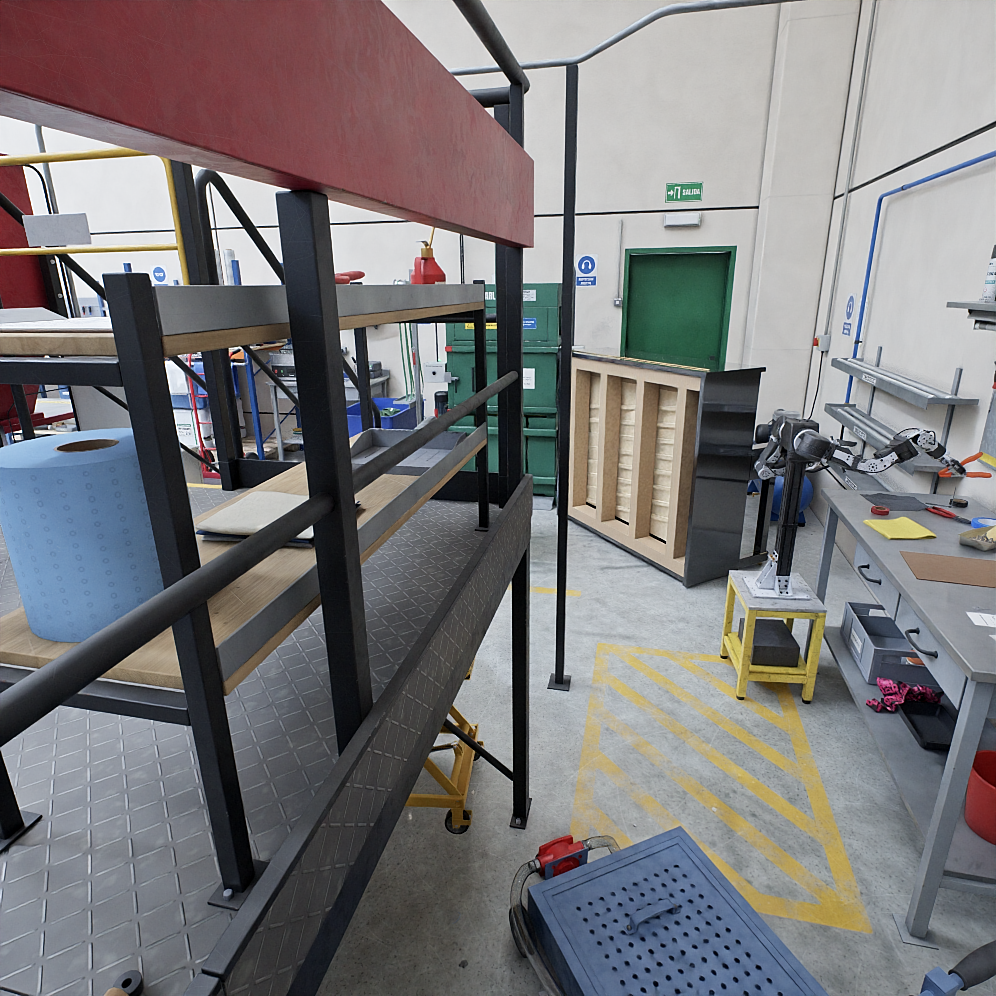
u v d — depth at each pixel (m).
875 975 1.707
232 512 1.036
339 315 0.828
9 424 2.979
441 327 6.580
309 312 0.663
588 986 1.517
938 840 1.692
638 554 4.240
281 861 0.622
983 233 2.735
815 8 4.715
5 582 1.461
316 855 0.671
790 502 2.682
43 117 0.358
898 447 2.399
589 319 6.217
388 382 6.904
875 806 2.255
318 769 0.879
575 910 1.707
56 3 0.329
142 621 0.457
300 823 0.666
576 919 1.683
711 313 6.092
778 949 1.594
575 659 3.166
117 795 0.839
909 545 2.213
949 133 3.114
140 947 0.644
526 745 2.120
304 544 0.963
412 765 0.976
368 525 0.957
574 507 4.875
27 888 0.710
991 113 2.729
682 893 1.750
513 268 1.649
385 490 1.230
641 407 3.978
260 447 6.510
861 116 4.498
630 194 5.793
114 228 7.082
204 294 0.575
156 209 6.897
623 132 5.653
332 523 0.737
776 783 2.365
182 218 1.837
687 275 6.037
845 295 4.618
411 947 1.797
